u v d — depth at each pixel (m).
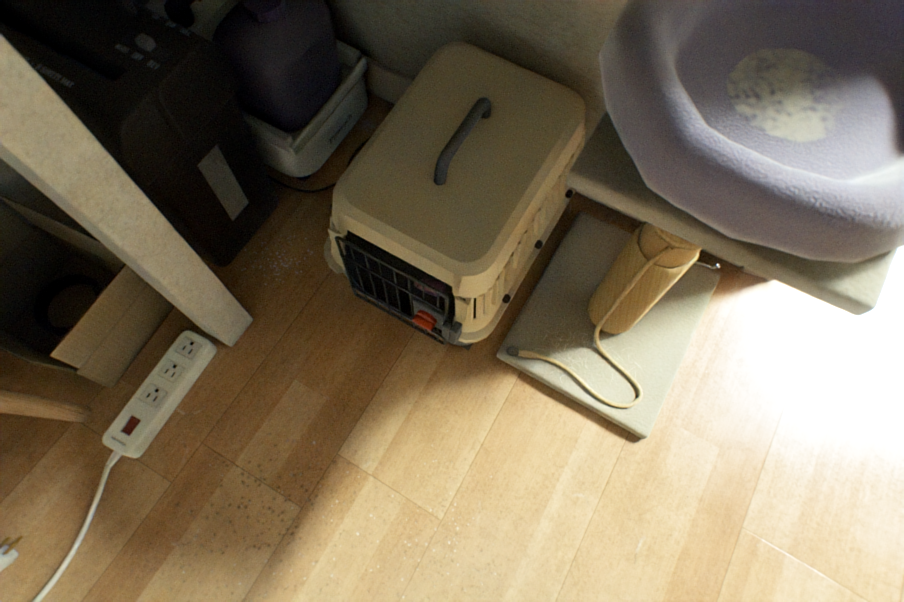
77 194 0.568
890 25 0.510
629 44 0.465
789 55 0.519
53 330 0.975
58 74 0.710
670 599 0.845
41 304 0.994
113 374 0.944
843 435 0.936
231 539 0.873
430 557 0.863
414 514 0.886
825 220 0.410
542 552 0.867
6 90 0.469
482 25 0.915
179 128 0.767
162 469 0.912
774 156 0.475
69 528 0.881
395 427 0.936
